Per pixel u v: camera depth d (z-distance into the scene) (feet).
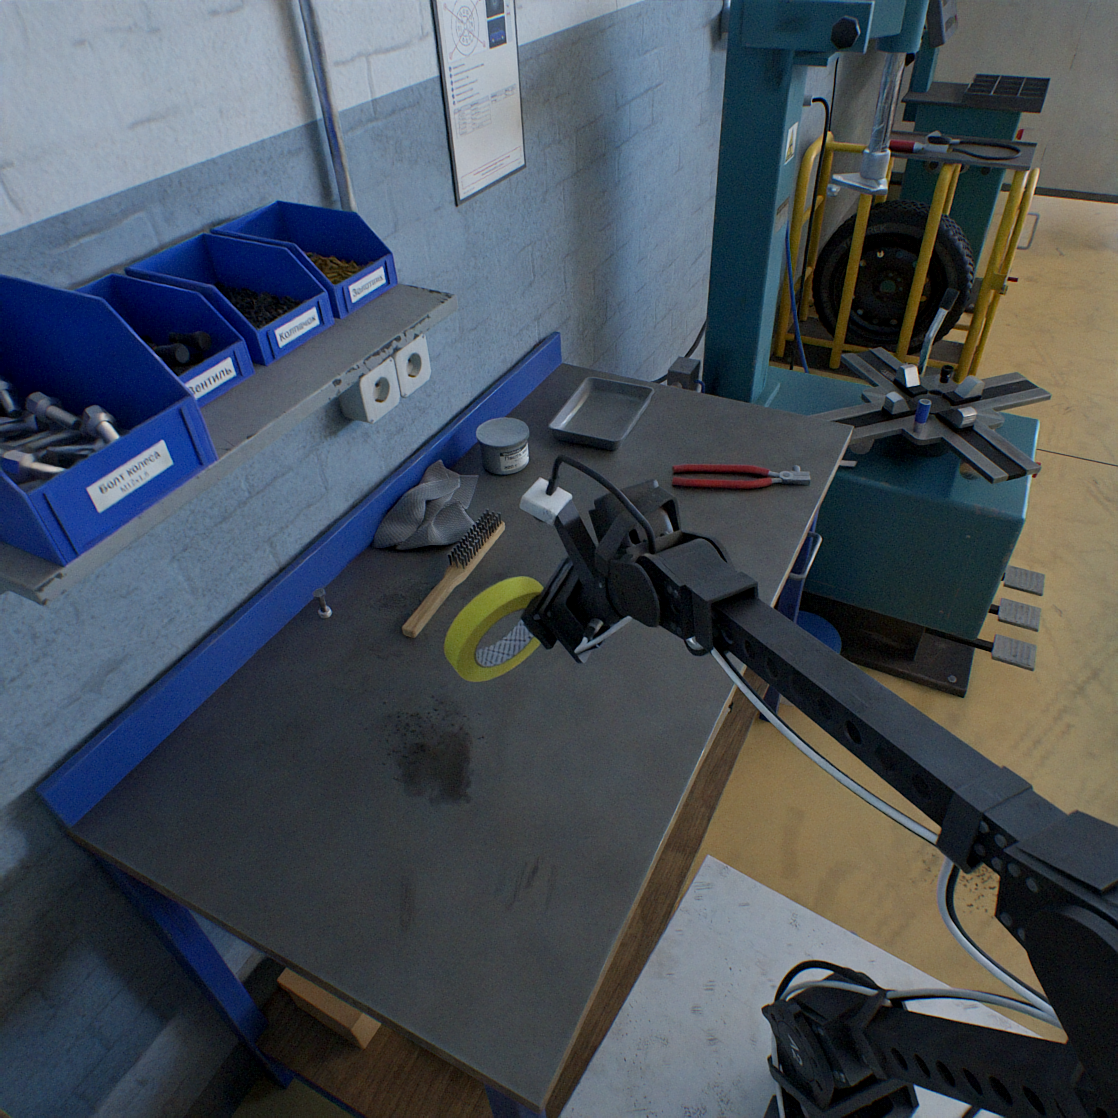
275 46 3.109
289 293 2.909
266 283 2.932
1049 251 14.334
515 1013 2.589
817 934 2.923
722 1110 2.527
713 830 6.156
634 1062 2.633
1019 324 12.267
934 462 6.480
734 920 2.969
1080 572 8.166
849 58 11.622
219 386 2.533
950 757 1.475
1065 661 7.303
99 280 2.634
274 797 3.206
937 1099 2.532
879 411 6.478
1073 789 6.332
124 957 3.705
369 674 3.671
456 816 3.121
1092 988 1.134
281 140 3.252
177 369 2.505
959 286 10.401
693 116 7.017
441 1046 2.524
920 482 6.286
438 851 3.014
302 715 3.507
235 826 3.115
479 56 4.192
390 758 3.329
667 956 2.880
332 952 2.749
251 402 2.507
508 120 4.573
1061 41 13.660
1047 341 11.839
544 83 4.822
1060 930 1.156
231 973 4.128
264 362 2.671
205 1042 4.419
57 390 2.426
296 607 3.957
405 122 3.858
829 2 4.972
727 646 2.027
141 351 2.117
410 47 3.752
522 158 4.803
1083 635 7.531
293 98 3.248
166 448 2.107
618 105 5.731
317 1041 4.491
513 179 4.805
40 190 2.504
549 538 4.354
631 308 6.946
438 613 3.951
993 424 6.275
